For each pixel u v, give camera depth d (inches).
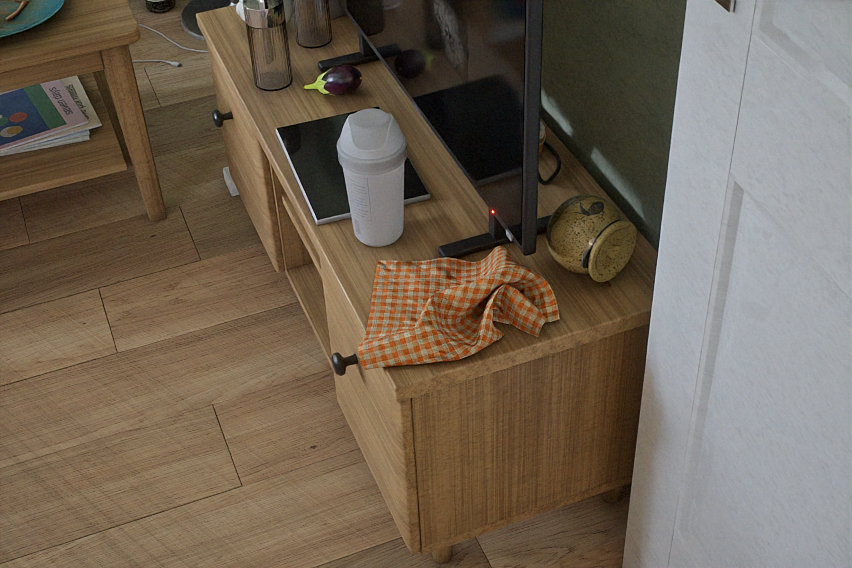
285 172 69.17
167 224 95.05
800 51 39.81
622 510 72.22
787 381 45.69
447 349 56.62
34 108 96.12
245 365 82.82
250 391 80.93
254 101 75.00
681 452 56.53
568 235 59.03
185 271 90.63
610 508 72.37
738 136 44.35
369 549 70.82
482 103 58.71
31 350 84.80
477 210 65.78
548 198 66.33
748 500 51.38
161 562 70.73
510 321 58.79
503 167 58.38
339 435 77.64
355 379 65.53
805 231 41.65
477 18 56.23
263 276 89.82
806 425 45.16
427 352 56.45
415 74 67.67
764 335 46.49
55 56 82.90
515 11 51.75
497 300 58.93
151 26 119.19
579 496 67.66
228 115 81.60
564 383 61.06
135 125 89.54
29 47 82.81
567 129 71.19
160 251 92.54
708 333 50.94
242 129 79.20
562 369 60.33
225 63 78.60
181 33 117.90
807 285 42.84
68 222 95.77
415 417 58.42
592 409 63.23
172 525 72.74
